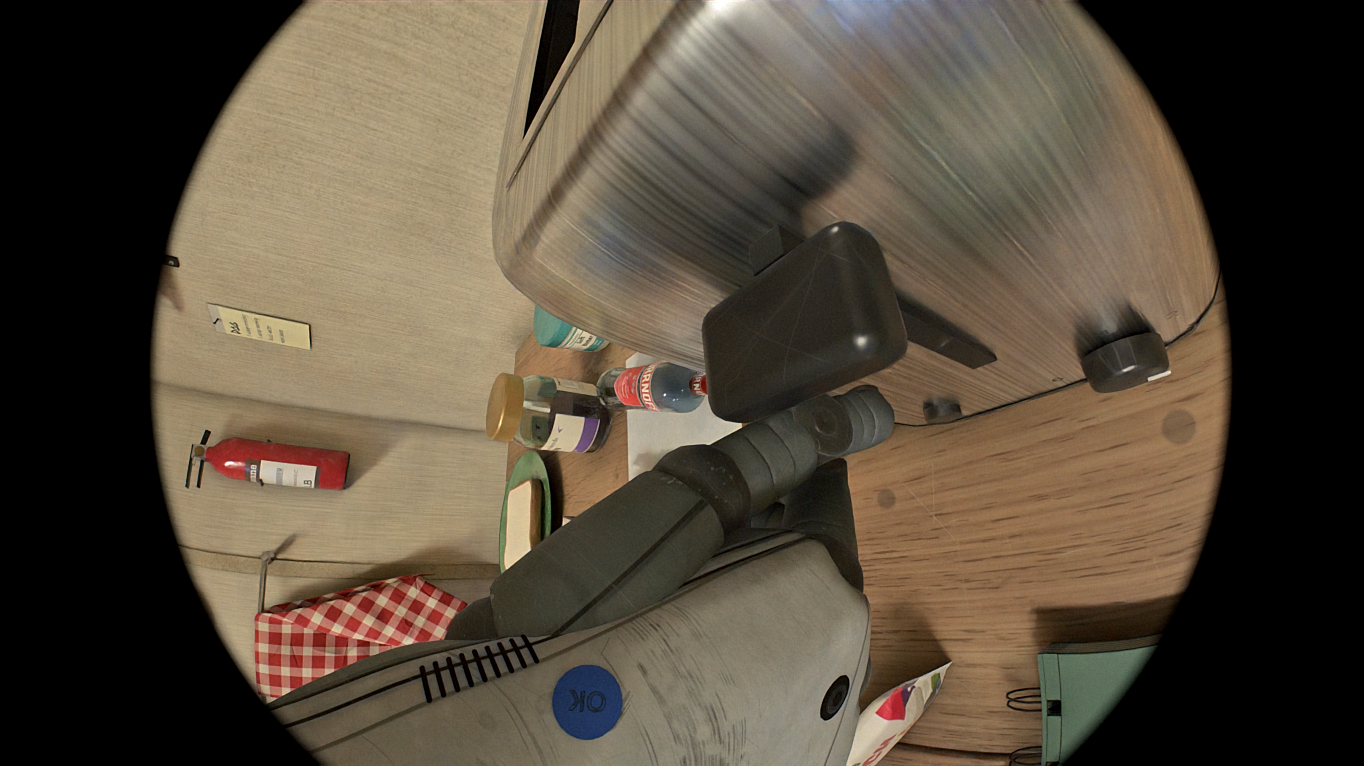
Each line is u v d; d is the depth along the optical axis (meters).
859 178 0.067
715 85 0.058
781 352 0.066
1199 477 0.123
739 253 0.083
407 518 1.078
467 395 1.018
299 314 0.663
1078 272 0.089
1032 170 0.065
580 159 0.073
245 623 0.793
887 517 0.216
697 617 0.066
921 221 0.075
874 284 0.059
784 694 0.065
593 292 0.097
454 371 0.898
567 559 0.070
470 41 0.337
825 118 0.059
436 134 0.414
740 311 0.075
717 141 0.064
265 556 0.827
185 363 0.760
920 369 0.131
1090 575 0.146
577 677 0.056
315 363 0.817
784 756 0.067
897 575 0.206
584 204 0.079
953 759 0.166
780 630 0.069
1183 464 0.129
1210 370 0.125
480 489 1.208
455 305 0.686
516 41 0.342
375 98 0.369
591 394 0.459
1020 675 0.156
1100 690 0.120
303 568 0.905
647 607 0.067
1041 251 0.082
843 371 0.061
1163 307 0.106
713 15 0.052
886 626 0.205
